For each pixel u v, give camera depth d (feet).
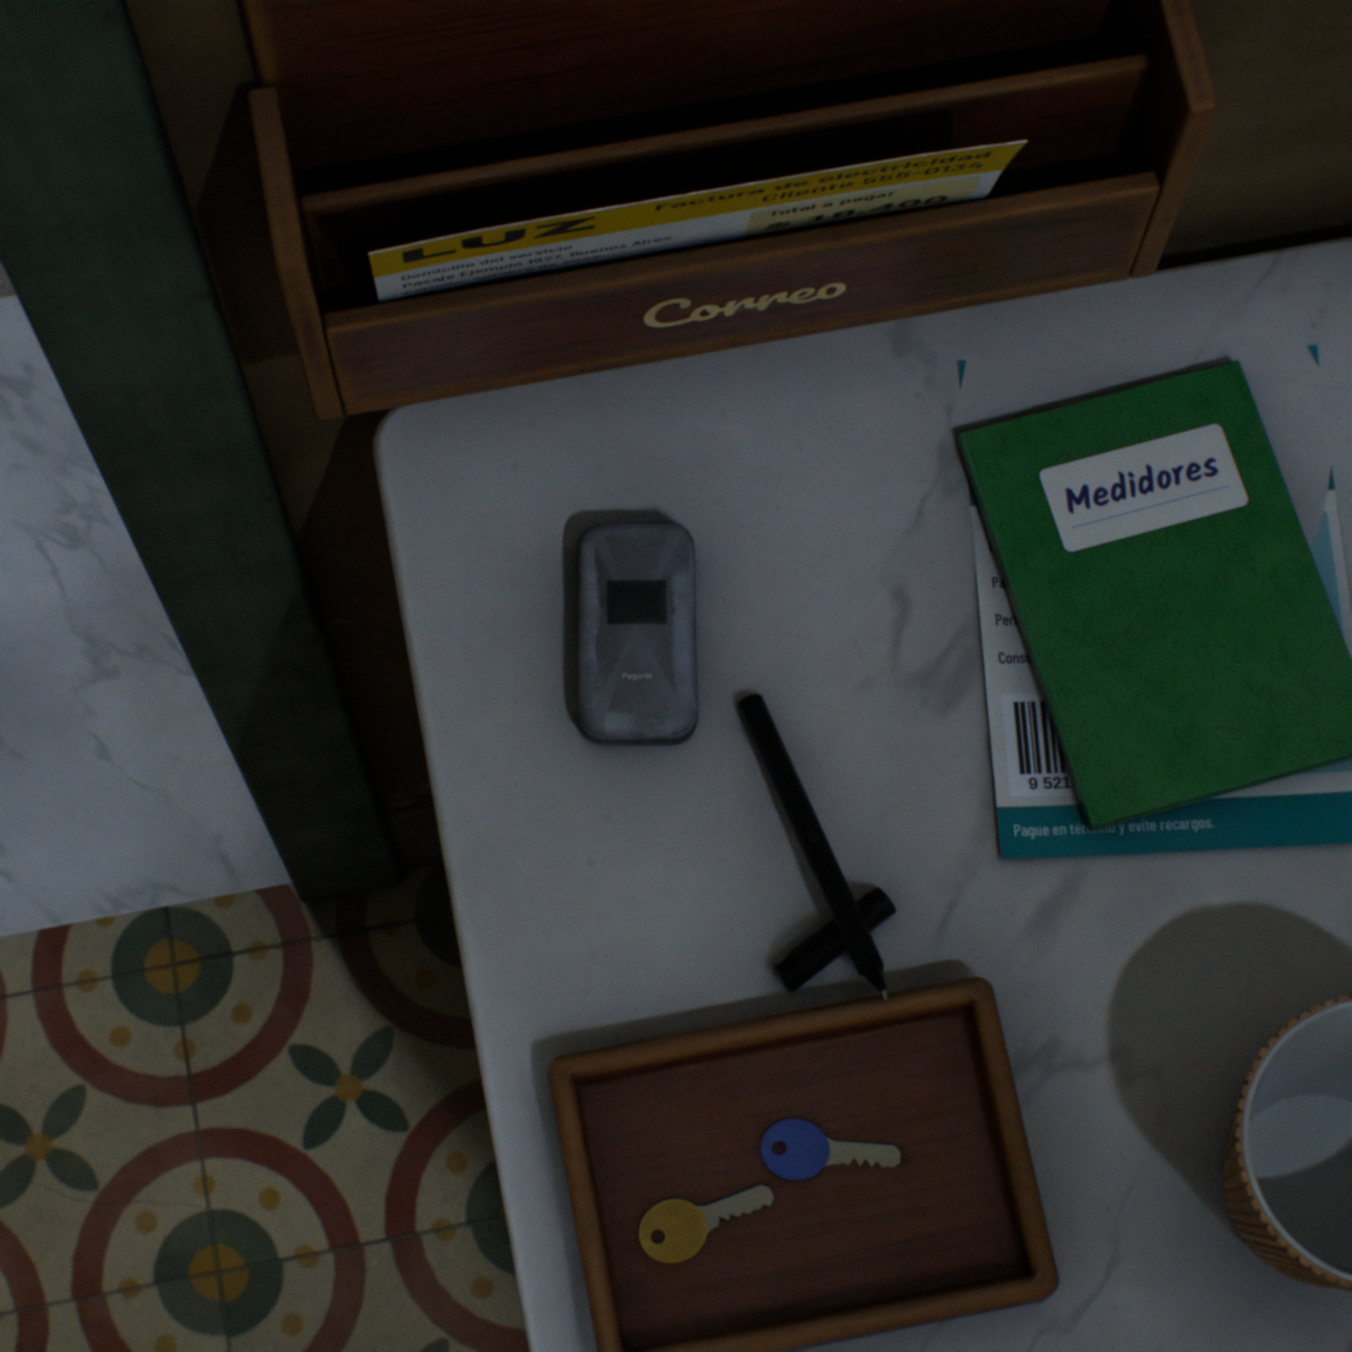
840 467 4.015
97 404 3.868
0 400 6.853
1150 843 3.856
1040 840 3.854
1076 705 3.876
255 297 3.768
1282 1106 3.754
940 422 4.036
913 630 3.947
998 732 3.900
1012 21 3.413
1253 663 3.897
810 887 3.842
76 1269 6.272
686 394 4.043
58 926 6.489
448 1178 6.338
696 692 3.854
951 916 3.833
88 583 6.724
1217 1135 3.753
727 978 3.806
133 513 4.237
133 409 3.904
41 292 3.540
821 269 3.429
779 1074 3.750
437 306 3.345
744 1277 3.675
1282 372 4.063
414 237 3.385
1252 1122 3.748
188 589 4.563
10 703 6.638
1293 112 3.840
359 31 3.159
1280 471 3.984
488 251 3.221
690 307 3.459
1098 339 4.074
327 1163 6.344
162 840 6.549
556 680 3.921
